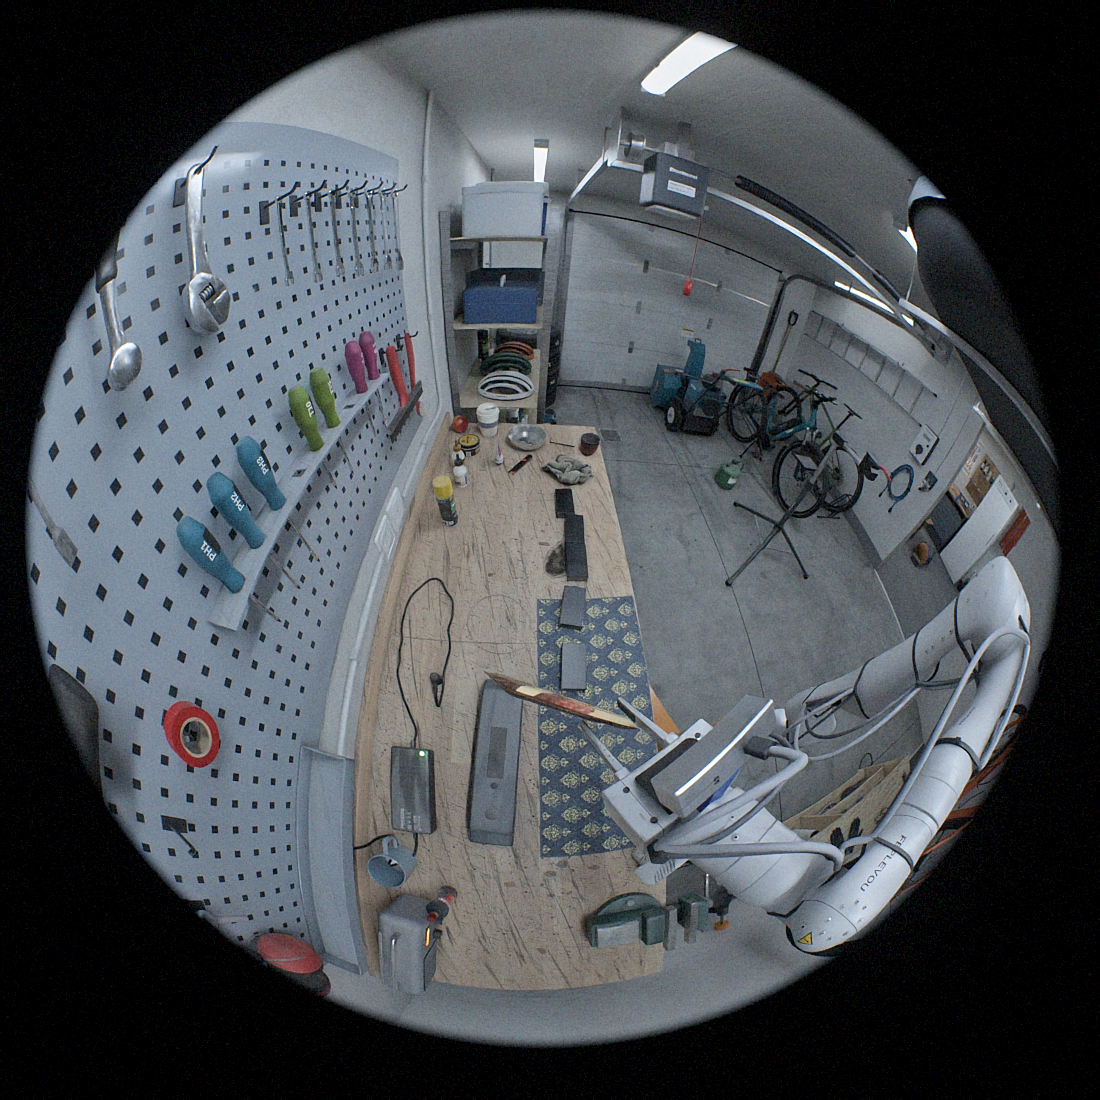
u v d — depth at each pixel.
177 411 0.140
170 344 0.104
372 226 0.341
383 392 0.627
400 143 0.301
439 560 0.860
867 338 1.719
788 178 0.417
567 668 0.664
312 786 0.282
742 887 0.087
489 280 1.289
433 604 0.772
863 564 2.072
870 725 1.108
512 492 1.050
